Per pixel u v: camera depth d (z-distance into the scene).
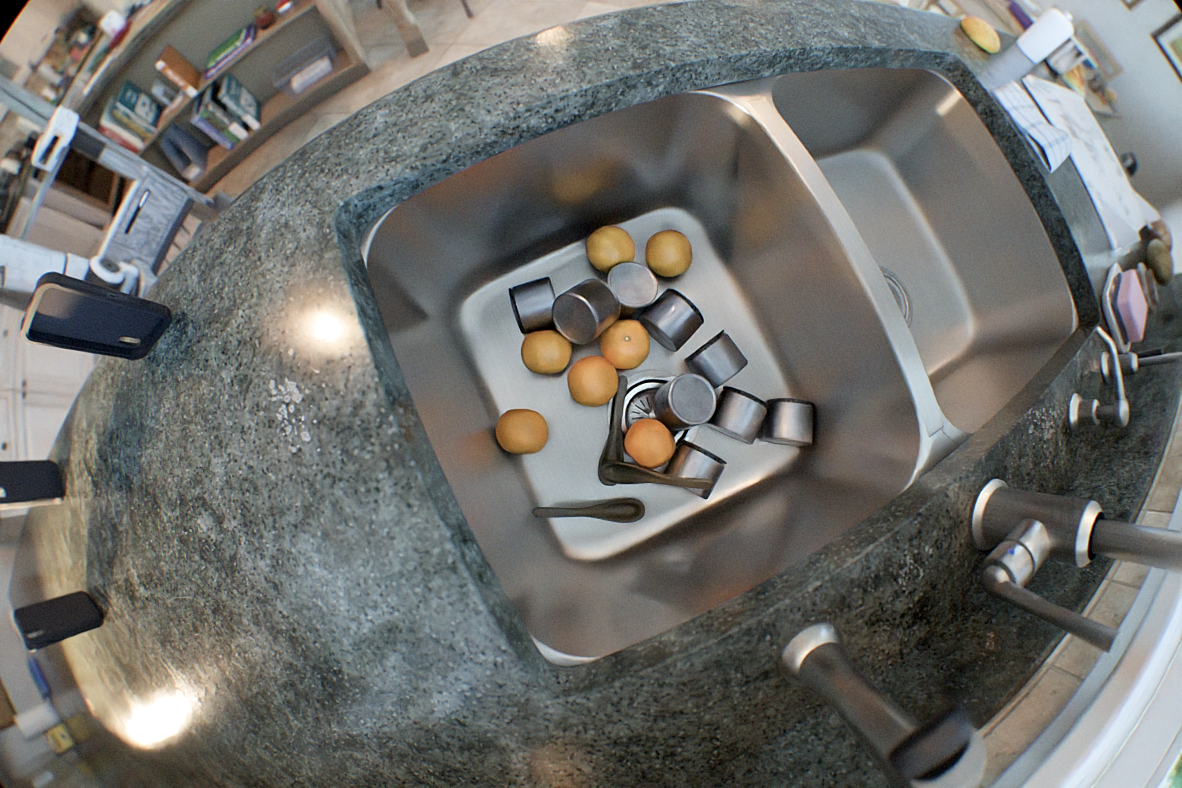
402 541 0.238
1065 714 0.087
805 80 0.313
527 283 0.446
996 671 0.157
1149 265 0.244
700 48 0.252
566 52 0.251
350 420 0.240
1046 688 0.117
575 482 0.489
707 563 0.359
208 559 0.235
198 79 0.689
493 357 0.493
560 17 1.212
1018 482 0.240
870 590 0.237
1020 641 0.161
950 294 0.499
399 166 0.248
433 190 0.298
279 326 0.243
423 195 0.297
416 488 0.239
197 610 0.233
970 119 0.314
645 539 0.478
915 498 0.257
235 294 0.244
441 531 0.238
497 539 0.322
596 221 0.477
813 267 0.340
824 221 0.293
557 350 0.440
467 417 0.394
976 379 0.389
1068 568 0.172
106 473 0.237
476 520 0.302
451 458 0.312
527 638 0.267
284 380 0.241
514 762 0.232
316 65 1.043
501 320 0.495
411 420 0.263
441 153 0.256
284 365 0.242
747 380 0.494
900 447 0.309
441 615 0.236
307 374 0.241
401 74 1.199
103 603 0.230
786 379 0.482
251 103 0.999
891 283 0.505
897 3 0.759
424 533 0.238
